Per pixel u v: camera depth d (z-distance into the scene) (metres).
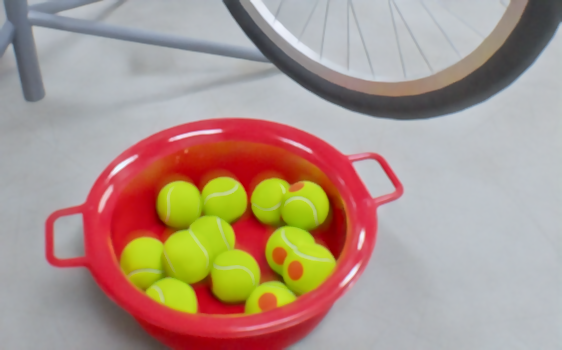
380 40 1.420
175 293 0.752
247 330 0.645
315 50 1.383
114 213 0.829
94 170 1.045
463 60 0.820
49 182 1.017
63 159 1.068
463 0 1.592
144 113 1.185
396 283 0.843
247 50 1.265
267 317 0.659
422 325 0.782
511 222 0.935
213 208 0.907
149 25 1.483
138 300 0.676
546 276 0.842
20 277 0.844
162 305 0.677
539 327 0.769
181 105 1.208
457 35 1.437
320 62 1.006
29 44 1.112
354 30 1.460
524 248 0.889
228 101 1.220
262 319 0.656
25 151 1.084
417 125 1.151
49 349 0.746
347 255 0.741
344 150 1.092
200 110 1.194
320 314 0.749
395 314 0.798
